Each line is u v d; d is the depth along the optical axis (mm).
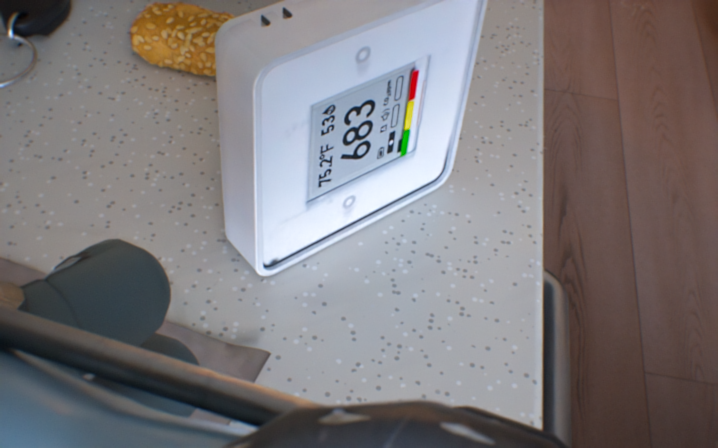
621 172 1577
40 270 226
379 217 247
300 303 225
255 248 218
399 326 222
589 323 1327
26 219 238
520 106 290
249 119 190
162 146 263
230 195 217
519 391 211
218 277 229
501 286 234
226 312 221
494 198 258
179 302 222
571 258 1419
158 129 268
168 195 249
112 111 273
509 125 283
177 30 278
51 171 252
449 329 223
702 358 1297
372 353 216
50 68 286
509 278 236
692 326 1338
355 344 217
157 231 239
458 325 224
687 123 1693
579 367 1269
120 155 259
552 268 1401
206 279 228
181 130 269
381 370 212
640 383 1257
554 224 1471
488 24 323
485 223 250
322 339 218
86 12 310
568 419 302
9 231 235
